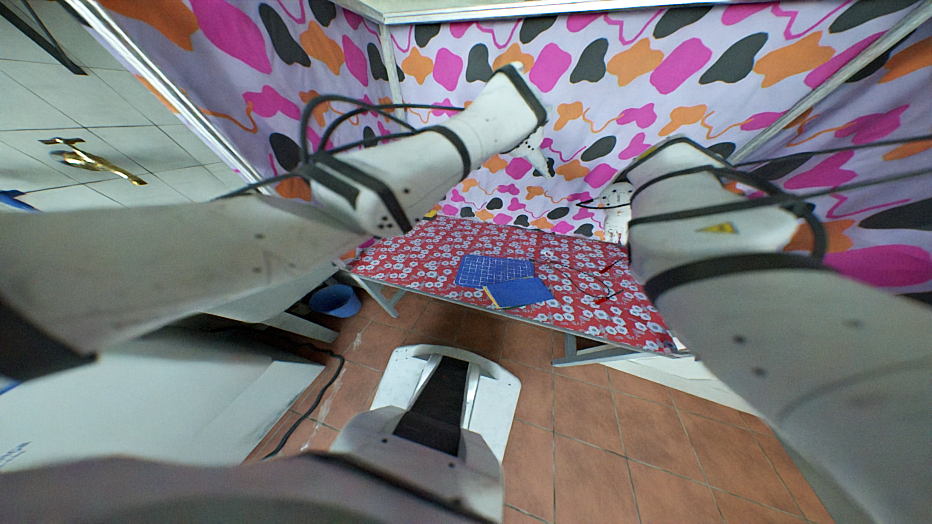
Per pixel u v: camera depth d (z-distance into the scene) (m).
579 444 0.798
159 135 0.626
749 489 0.714
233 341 0.821
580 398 0.927
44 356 0.083
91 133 0.531
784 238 0.123
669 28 0.406
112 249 0.087
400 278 0.669
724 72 0.433
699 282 0.127
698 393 0.908
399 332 1.171
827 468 0.076
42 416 0.323
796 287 0.098
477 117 0.220
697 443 0.811
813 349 0.081
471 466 0.196
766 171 0.466
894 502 0.062
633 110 0.525
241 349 0.664
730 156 0.537
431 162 0.190
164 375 0.443
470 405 0.582
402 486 0.100
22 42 0.433
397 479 0.105
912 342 0.070
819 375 0.077
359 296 1.382
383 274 0.683
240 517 0.062
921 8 0.315
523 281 0.645
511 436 0.812
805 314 0.089
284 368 0.755
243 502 0.063
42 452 0.334
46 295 0.076
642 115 0.524
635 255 0.193
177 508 0.054
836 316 0.084
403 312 1.285
